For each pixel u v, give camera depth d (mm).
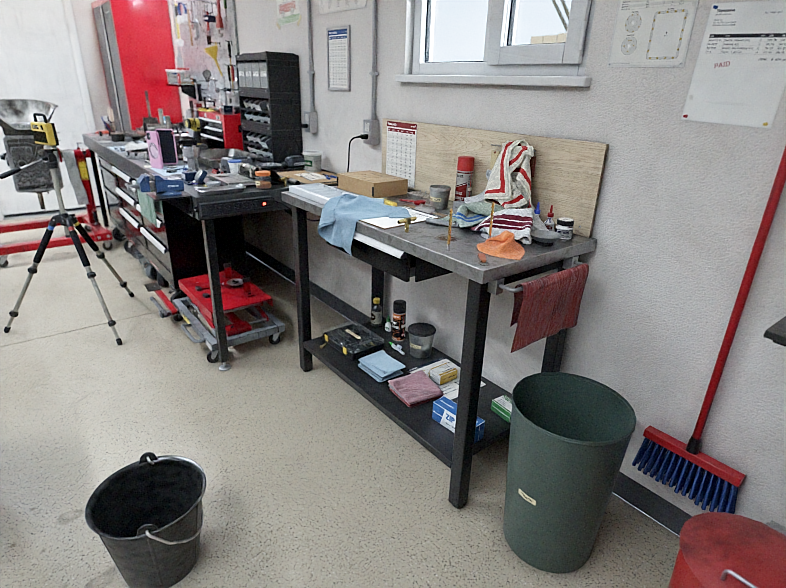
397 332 2438
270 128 2917
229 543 1567
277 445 1995
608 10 1460
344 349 2285
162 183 2127
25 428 2044
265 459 1919
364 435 2068
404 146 2277
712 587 1030
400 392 1997
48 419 2102
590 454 1293
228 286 2812
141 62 4424
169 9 4423
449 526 1654
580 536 1438
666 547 1603
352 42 2452
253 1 3162
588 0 1520
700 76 1311
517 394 1538
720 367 1389
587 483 1339
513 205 1720
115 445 1967
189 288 2768
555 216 1729
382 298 2659
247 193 2270
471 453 1645
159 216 2925
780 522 1395
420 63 2171
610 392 1509
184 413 2167
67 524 1615
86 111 5038
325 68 2687
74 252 4078
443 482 1836
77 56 4849
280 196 2375
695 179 1376
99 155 4087
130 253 4068
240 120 3274
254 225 3960
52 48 4729
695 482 1506
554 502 1384
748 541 1123
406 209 1875
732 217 1325
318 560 1521
